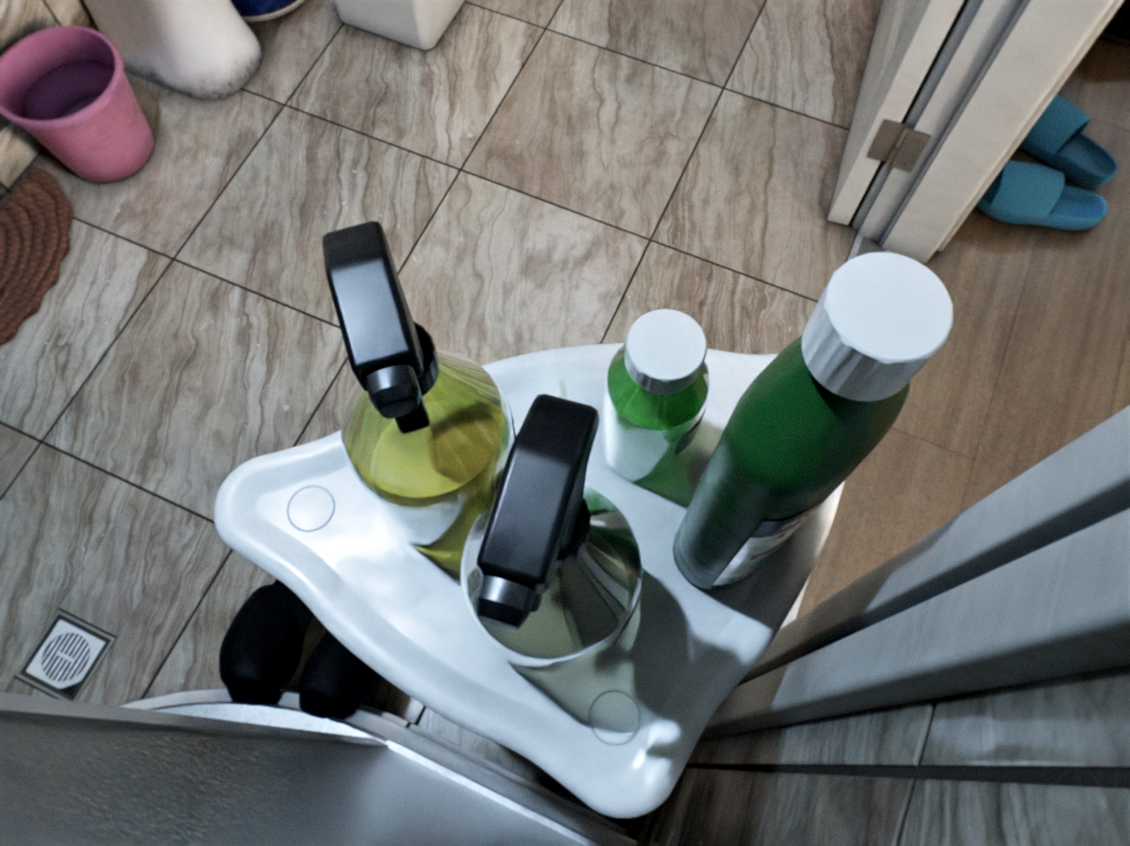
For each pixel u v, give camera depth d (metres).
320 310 1.549
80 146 1.539
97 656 1.322
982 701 0.284
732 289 1.560
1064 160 1.617
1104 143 1.679
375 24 1.765
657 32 1.795
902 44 1.291
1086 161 1.624
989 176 1.389
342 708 1.115
